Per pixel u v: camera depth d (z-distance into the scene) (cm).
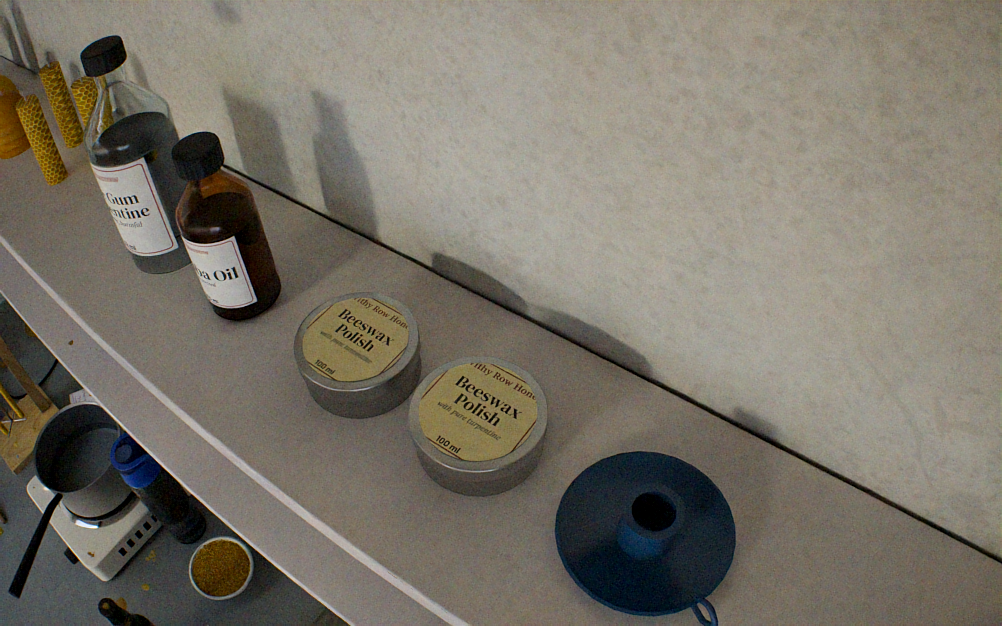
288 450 43.2
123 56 41.7
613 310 44.9
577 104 35.8
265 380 46.8
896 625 34.7
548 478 42.1
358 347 44.2
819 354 36.9
